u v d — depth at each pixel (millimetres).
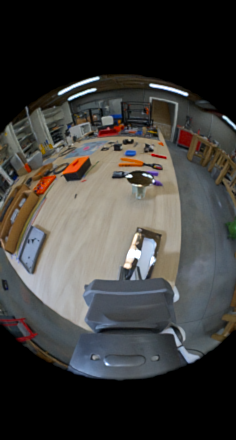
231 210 1074
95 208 272
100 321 55
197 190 1285
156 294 84
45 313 617
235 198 850
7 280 724
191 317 533
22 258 211
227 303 401
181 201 1187
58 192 326
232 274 606
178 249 207
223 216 1035
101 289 96
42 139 1313
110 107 2191
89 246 226
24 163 485
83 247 226
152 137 617
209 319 407
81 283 188
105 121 856
